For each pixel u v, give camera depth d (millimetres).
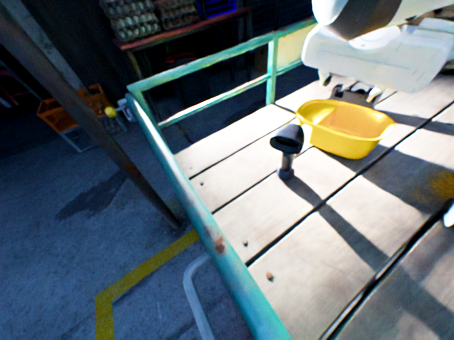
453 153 410
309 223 348
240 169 473
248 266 333
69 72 1640
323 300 269
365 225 331
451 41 231
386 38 268
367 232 323
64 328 788
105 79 1727
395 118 515
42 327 805
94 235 1067
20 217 1258
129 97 358
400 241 308
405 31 254
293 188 408
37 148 1876
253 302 107
